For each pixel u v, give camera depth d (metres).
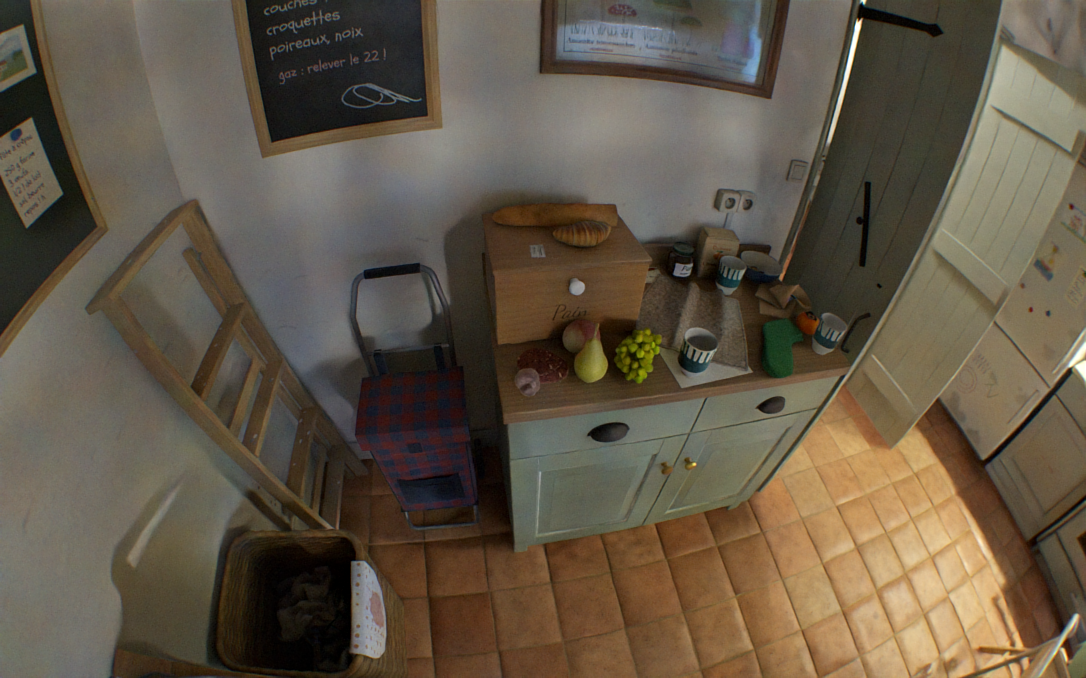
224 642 0.755
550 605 1.385
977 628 1.073
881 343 1.831
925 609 1.212
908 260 0.850
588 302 0.966
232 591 0.867
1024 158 0.816
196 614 0.732
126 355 0.662
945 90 0.583
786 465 1.793
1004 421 1.526
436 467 1.303
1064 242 1.012
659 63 0.866
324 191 0.971
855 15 0.731
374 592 0.954
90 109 0.453
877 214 0.933
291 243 1.050
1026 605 1.053
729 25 0.793
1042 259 1.175
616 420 0.973
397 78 0.809
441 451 1.246
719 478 1.337
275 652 0.963
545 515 1.287
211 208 0.908
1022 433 1.419
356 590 0.878
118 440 0.611
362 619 0.832
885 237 0.920
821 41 0.817
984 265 1.138
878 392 1.885
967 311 1.280
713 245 1.165
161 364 0.677
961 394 1.856
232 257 1.027
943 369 1.451
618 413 0.955
